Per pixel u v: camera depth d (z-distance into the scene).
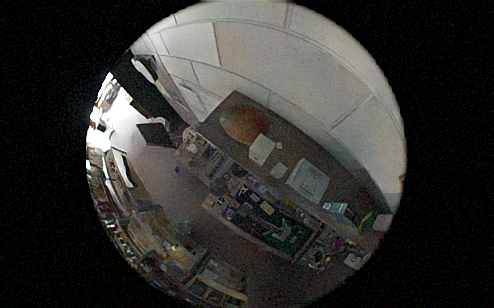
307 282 1.485
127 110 2.549
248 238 1.061
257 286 1.539
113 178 1.400
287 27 0.132
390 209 0.234
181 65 0.470
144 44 0.350
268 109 0.424
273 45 0.192
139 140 2.276
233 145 0.393
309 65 0.188
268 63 0.251
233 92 0.443
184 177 2.090
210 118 0.416
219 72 0.394
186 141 1.242
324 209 0.320
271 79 0.297
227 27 0.186
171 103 1.625
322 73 0.184
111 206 0.828
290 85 0.276
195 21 0.180
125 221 0.975
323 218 0.335
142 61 0.524
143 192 1.903
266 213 1.118
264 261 1.722
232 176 1.205
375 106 0.134
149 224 1.427
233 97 0.437
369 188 0.323
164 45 0.338
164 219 1.762
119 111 2.586
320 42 0.122
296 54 0.183
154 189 2.023
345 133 0.267
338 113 0.238
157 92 1.359
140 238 1.032
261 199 1.150
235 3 0.100
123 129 2.381
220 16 0.151
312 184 0.329
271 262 1.712
